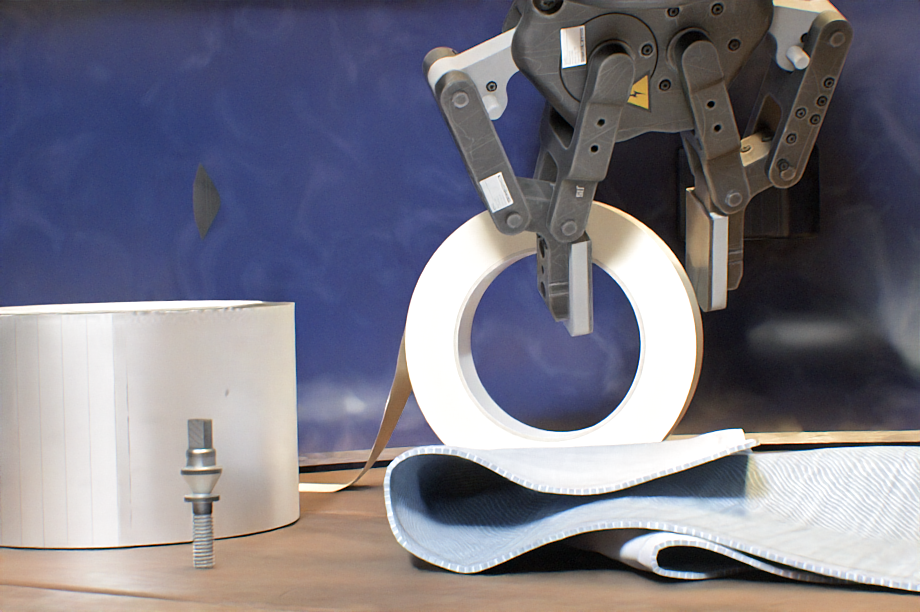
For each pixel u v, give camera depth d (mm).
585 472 586
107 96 786
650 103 652
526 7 630
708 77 642
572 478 576
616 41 637
